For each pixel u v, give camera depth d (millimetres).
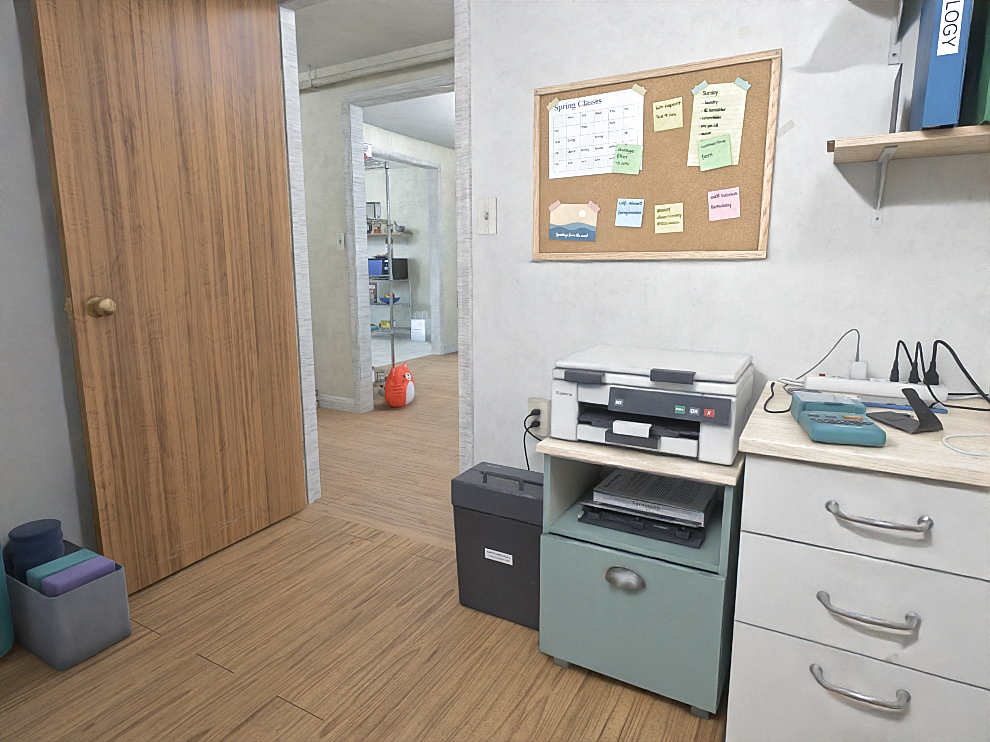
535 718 1364
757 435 1043
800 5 1389
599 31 1627
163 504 1938
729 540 1243
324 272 4132
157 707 1402
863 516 969
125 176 1752
